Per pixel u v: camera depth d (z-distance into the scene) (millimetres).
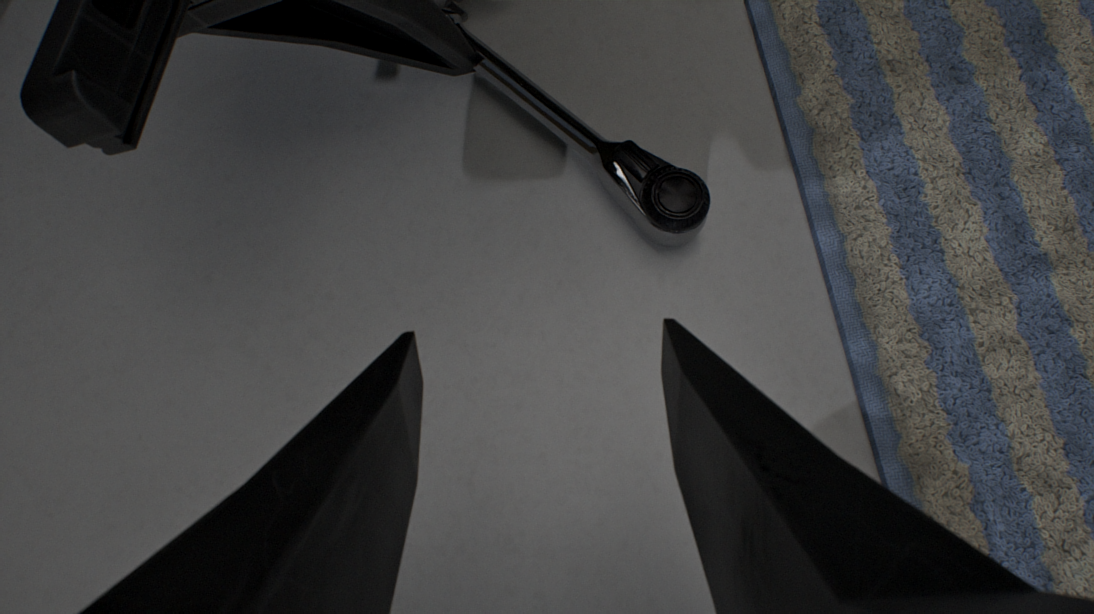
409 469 107
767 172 215
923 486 184
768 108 221
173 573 70
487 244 211
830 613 65
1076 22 222
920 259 201
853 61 220
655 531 187
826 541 70
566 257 209
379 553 96
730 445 85
